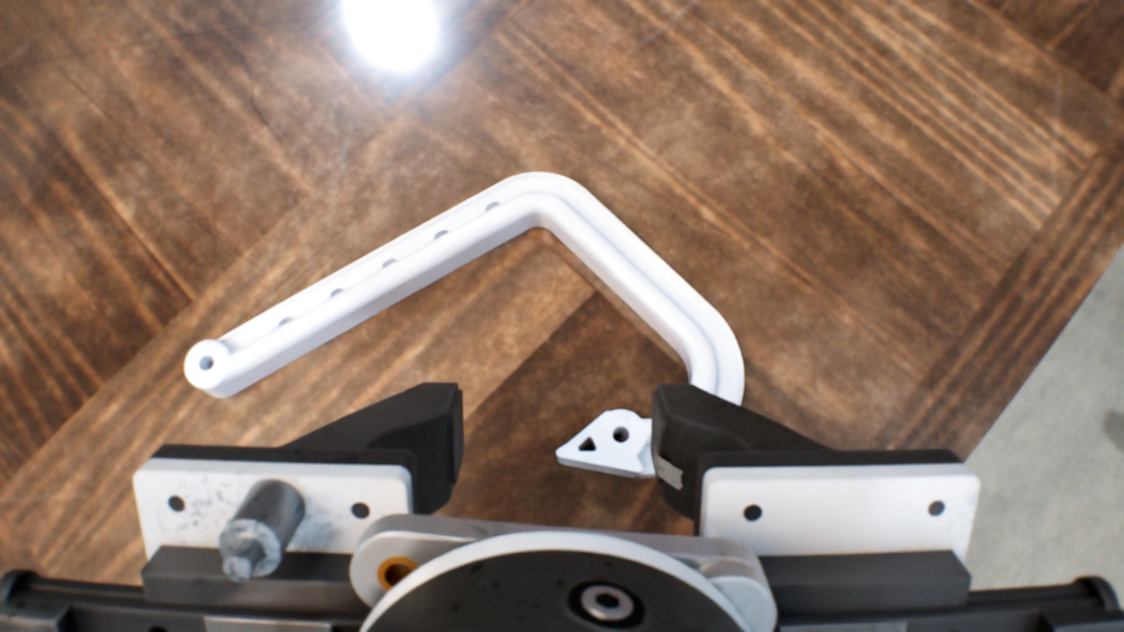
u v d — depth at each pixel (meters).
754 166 0.297
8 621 0.118
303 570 0.126
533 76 0.311
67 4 0.333
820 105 0.304
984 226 0.288
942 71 0.308
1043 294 0.279
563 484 0.265
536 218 0.286
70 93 0.318
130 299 0.289
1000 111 0.302
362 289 0.272
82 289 0.291
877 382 0.272
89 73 0.321
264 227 0.296
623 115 0.305
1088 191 0.291
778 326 0.279
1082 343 1.097
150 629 0.125
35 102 0.318
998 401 0.268
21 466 0.271
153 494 0.128
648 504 0.262
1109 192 0.290
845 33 0.314
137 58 0.322
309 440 0.165
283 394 0.277
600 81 0.310
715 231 0.290
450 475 0.188
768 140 0.300
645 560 0.102
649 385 0.274
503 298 0.285
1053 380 1.083
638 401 0.272
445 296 0.286
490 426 0.271
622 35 0.316
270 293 0.288
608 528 0.260
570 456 0.253
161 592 0.124
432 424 0.179
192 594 0.124
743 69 0.310
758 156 0.298
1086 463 1.046
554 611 0.089
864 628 0.123
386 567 0.111
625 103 0.307
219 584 0.124
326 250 0.292
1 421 0.276
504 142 0.303
